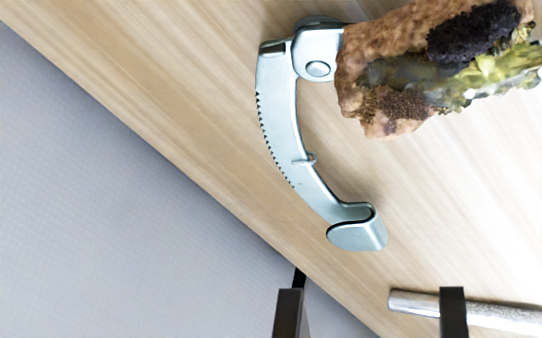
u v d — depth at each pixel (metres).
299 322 0.132
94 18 0.207
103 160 0.264
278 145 0.222
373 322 0.370
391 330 0.374
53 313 0.241
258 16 0.192
